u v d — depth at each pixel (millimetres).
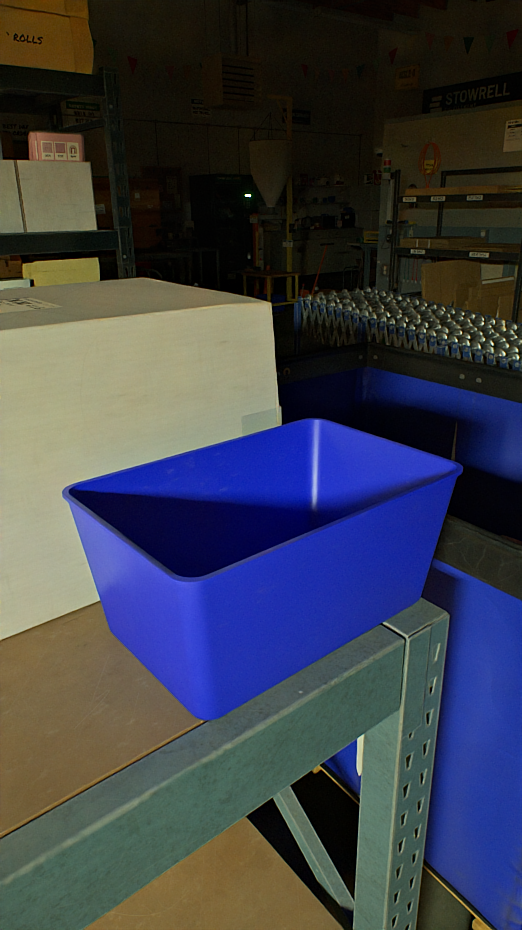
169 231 10729
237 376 841
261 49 11106
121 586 647
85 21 2312
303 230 11984
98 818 525
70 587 775
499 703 971
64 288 985
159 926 1015
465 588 960
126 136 10101
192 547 815
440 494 720
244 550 870
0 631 734
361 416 2187
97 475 753
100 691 660
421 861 936
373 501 846
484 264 5215
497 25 10731
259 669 628
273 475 880
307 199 12445
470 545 906
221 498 831
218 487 825
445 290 4830
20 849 501
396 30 11312
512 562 857
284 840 1475
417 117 5173
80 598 789
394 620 766
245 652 601
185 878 1086
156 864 577
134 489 749
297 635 647
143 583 591
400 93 12475
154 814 557
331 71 10543
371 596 712
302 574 610
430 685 805
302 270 12267
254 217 9194
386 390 2091
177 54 10234
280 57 11376
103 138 9894
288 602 614
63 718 627
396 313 2958
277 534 903
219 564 847
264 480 871
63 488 731
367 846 907
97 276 2732
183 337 774
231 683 607
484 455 1834
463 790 1063
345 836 1482
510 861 1034
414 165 5302
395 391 2059
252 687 633
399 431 2100
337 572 648
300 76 11736
